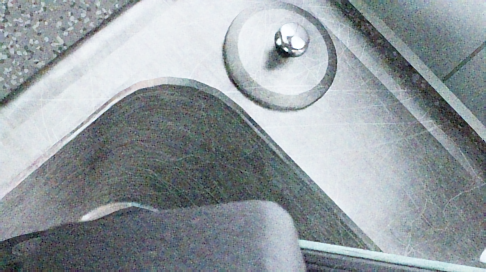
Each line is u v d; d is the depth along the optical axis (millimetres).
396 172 554
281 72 536
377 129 558
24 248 167
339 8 573
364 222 536
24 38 496
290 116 539
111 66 507
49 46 500
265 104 533
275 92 532
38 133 481
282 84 535
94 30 509
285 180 545
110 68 507
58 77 492
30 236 177
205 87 526
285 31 523
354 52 568
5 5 497
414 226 548
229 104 530
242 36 535
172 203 652
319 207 541
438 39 557
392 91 569
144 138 579
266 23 542
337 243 555
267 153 538
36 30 499
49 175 508
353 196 539
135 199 663
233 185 586
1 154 470
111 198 654
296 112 541
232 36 534
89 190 612
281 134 533
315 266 96
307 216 556
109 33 511
